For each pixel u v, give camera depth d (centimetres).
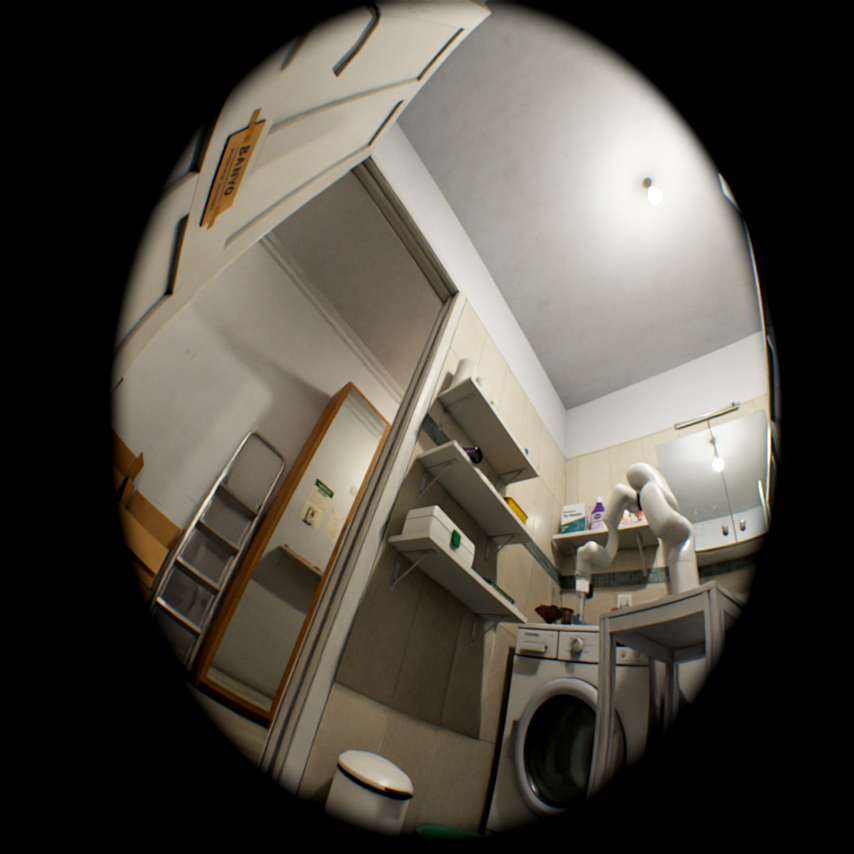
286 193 91.8
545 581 180.6
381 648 93.7
